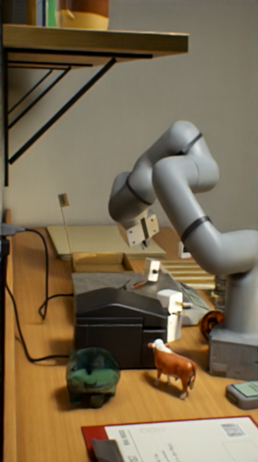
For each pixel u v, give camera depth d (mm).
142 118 3031
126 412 1346
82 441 1233
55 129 2979
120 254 2419
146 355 1540
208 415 1347
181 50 941
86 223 3074
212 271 1457
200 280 2223
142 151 3057
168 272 2307
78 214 3061
